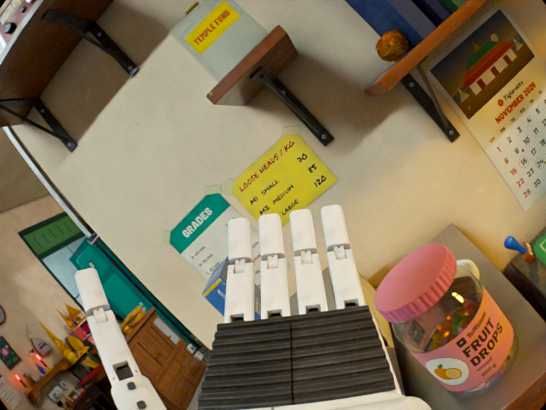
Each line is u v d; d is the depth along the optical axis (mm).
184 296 813
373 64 665
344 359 147
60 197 827
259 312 500
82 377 3532
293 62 682
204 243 778
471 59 636
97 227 804
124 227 795
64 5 573
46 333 3547
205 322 820
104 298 206
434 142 681
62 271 6016
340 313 179
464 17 439
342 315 180
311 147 712
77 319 3793
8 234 3964
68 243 4770
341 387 133
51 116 757
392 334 563
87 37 635
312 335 167
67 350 3434
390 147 694
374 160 703
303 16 661
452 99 658
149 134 744
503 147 663
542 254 606
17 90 659
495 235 702
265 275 227
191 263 792
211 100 516
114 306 5554
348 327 167
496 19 609
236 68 503
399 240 729
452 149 679
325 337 166
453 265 329
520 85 631
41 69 679
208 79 707
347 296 205
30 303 3629
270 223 250
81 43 719
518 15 599
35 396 2746
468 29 624
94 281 212
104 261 5380
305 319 181
